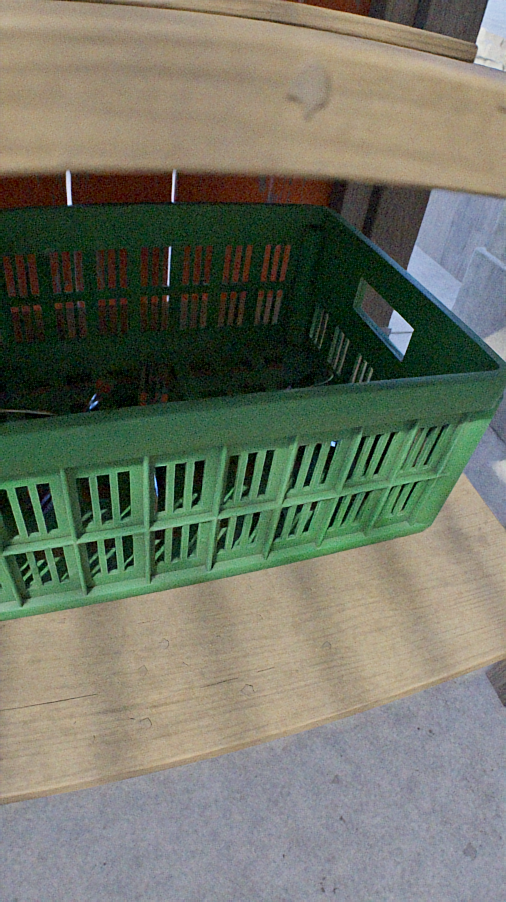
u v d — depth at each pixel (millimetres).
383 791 409
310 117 70
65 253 624
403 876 361
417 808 401
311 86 67
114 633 343
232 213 480
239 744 303
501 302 738
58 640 333
